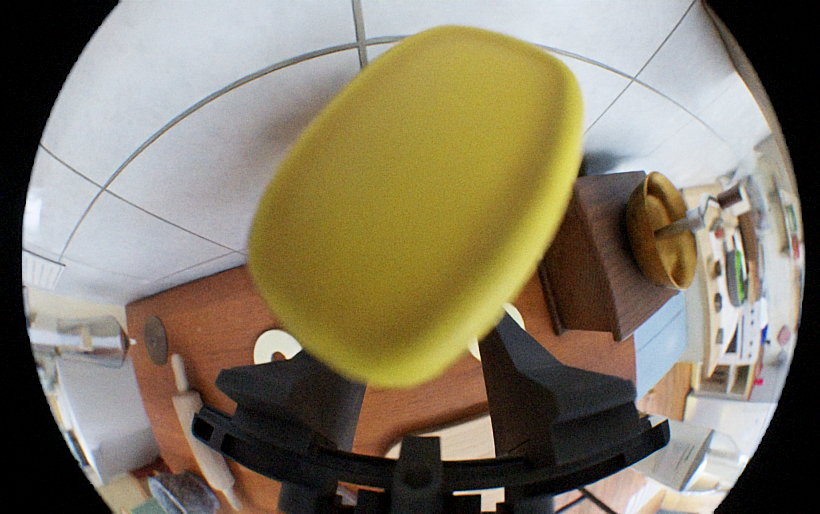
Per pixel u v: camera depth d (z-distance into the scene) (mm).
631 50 51
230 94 56
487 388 92
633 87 78
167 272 174
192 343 207
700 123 90
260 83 59
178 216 107
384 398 212
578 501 661
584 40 55
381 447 200
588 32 50
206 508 113
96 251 72
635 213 124
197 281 223
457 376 219
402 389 215
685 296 426
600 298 160
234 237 166
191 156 73
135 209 75
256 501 165
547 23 51
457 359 223
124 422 400
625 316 136
